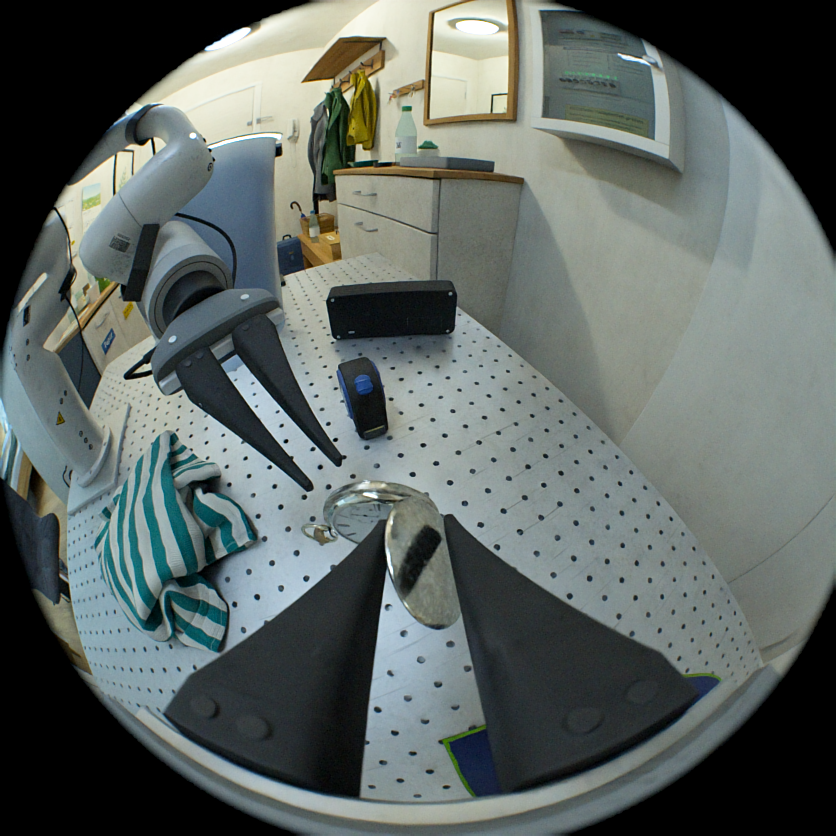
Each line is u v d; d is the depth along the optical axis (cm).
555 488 28.6
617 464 30.5
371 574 6.8
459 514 26.8
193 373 12.7
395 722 14.3
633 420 64.6
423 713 15.0
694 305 40.0
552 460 30.8
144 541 15.6
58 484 52.8
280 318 17.8
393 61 58.1
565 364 78.9
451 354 42.0
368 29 42.4
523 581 5.6
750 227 19.0
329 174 130.4
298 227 216.6
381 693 16.1
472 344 43.8
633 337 56.7
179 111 5.5
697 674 12.4
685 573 21.0
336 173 92.9
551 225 61.8
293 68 86.0
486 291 83.2
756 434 32.9
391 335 44.4
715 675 10.9
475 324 47.6
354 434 32.4
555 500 27.7
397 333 44.2
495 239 71.5
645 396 59.3
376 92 80.9
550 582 22.4
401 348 42.6
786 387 23.9
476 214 63.4
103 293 56.2
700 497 48.9
